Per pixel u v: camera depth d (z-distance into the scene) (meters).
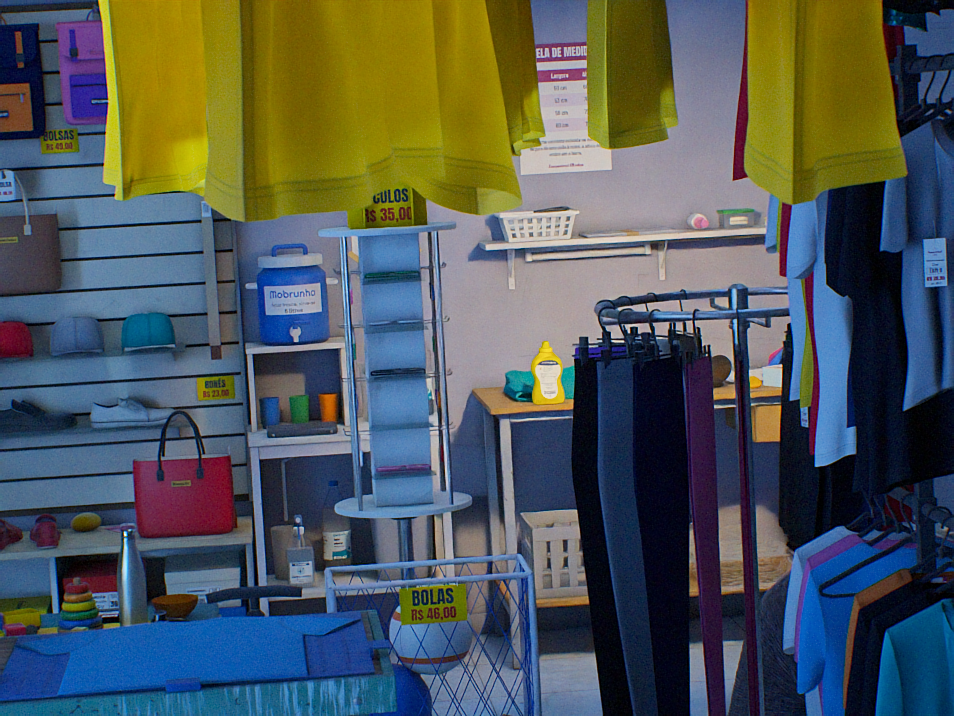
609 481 5.760
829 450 4.951
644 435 5.668
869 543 5.086
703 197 8.104
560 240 7.849
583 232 8.075
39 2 7.840
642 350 5.879
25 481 7.949
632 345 5.882
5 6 7.823
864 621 4.653
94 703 4.323
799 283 5.230
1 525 7.708
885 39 5.425
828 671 5.086
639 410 5.651
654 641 5.713
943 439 4.551
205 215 7.782
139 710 4.331
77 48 7.680
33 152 7.860
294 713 4.359
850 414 4.744
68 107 7.741
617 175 8.070
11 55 7.654
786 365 5.711
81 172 7.880
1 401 7.919
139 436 7.972
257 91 1.699
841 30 1.817
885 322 4.511
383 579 7.809
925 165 4.388
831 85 1.816
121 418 7.858
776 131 1.808
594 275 8.092
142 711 4.332
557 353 8.102
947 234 4.402
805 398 5.161
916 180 4.388
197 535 7.692
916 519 4.870
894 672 4.453
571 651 7.817
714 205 8.110
